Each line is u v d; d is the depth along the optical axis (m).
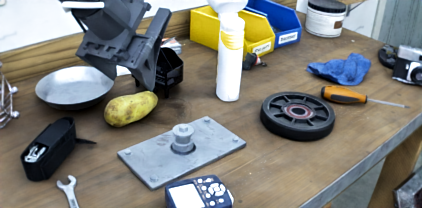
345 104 0.774
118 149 0.617
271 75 0.871
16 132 0.638
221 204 0.471
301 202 0.532
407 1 1.997
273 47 0.987
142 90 0.785
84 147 0.616
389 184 1.157
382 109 0.764
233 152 0.625
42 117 0.683
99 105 0.728
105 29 0.496
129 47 0.524
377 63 0.967
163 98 0.762
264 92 0.801
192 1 1.050
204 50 0.974
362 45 1.071
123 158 0.586
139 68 0.509
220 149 0.617
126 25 0.500
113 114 0.641
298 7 1.367
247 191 0.548
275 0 1.235
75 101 0.715
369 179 1.942
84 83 0.778
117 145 0.625
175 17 1.007
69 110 0.704
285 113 0.692
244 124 0.696
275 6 1.094
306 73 0.889
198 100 0.761
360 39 1.113
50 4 0.797
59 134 0.577
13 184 0.528
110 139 0.638
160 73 0.760
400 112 0.757
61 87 0.759
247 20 1.015
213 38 0.971
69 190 0.522
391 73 0.919
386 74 0.912
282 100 0.745
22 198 0.506
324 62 0.950
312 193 0.548
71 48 0.851
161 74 0.748
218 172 0.581
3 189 0.517
